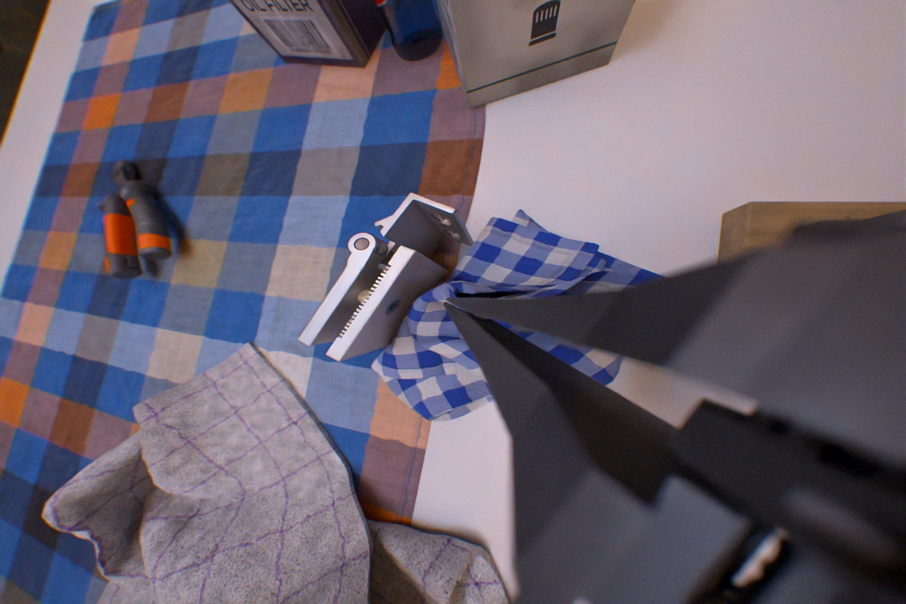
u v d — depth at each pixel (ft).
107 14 1.088
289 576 0.457
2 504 0.858
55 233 0.981
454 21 0.423
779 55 0.474
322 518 0.514
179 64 0.920
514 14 0.426
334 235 0.664
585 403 0.171
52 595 0.751
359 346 0.407
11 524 0.835
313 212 0.688
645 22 0.541
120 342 0.814
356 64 0.699
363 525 0.493
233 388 0.662
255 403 0.641
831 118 0.444
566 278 0.453
